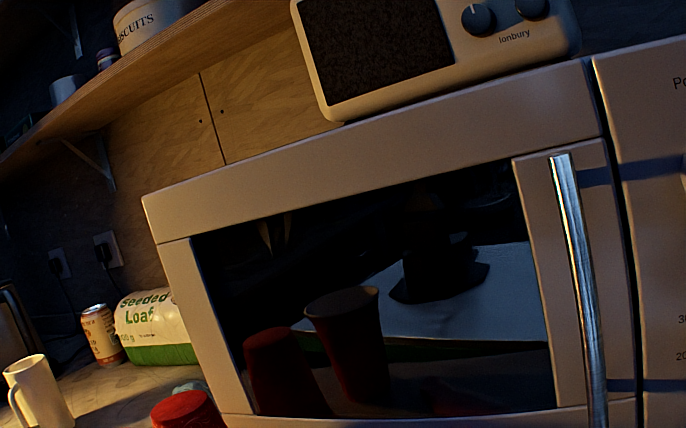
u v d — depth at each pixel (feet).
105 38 3.012
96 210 3.449
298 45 2.396
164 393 2.147
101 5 2.969
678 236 0.727
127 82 2.344
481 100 0.839
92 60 3.119
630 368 0.815
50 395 1.829
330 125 2.427
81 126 2.903
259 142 2.637
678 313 0.751
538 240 0.852
